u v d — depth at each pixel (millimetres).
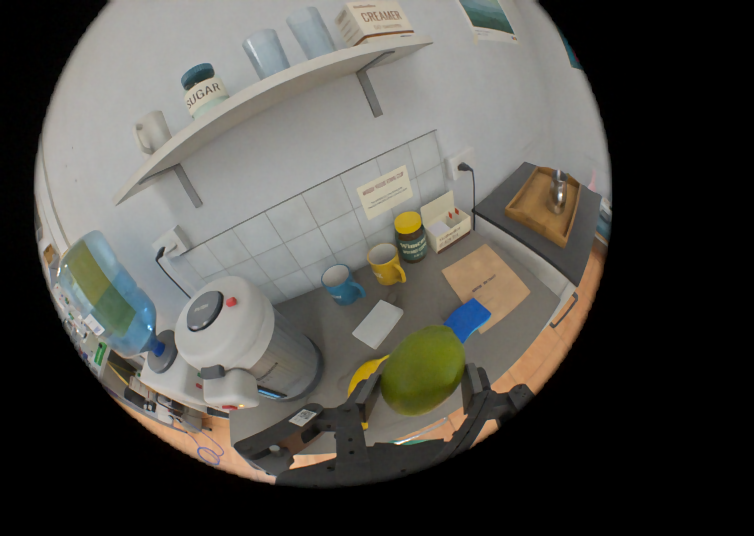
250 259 499
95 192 335
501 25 351
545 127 603
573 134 410
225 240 468
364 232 532
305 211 480
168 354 314
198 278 506
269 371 219
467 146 507
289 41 349
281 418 217
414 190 518
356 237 533
